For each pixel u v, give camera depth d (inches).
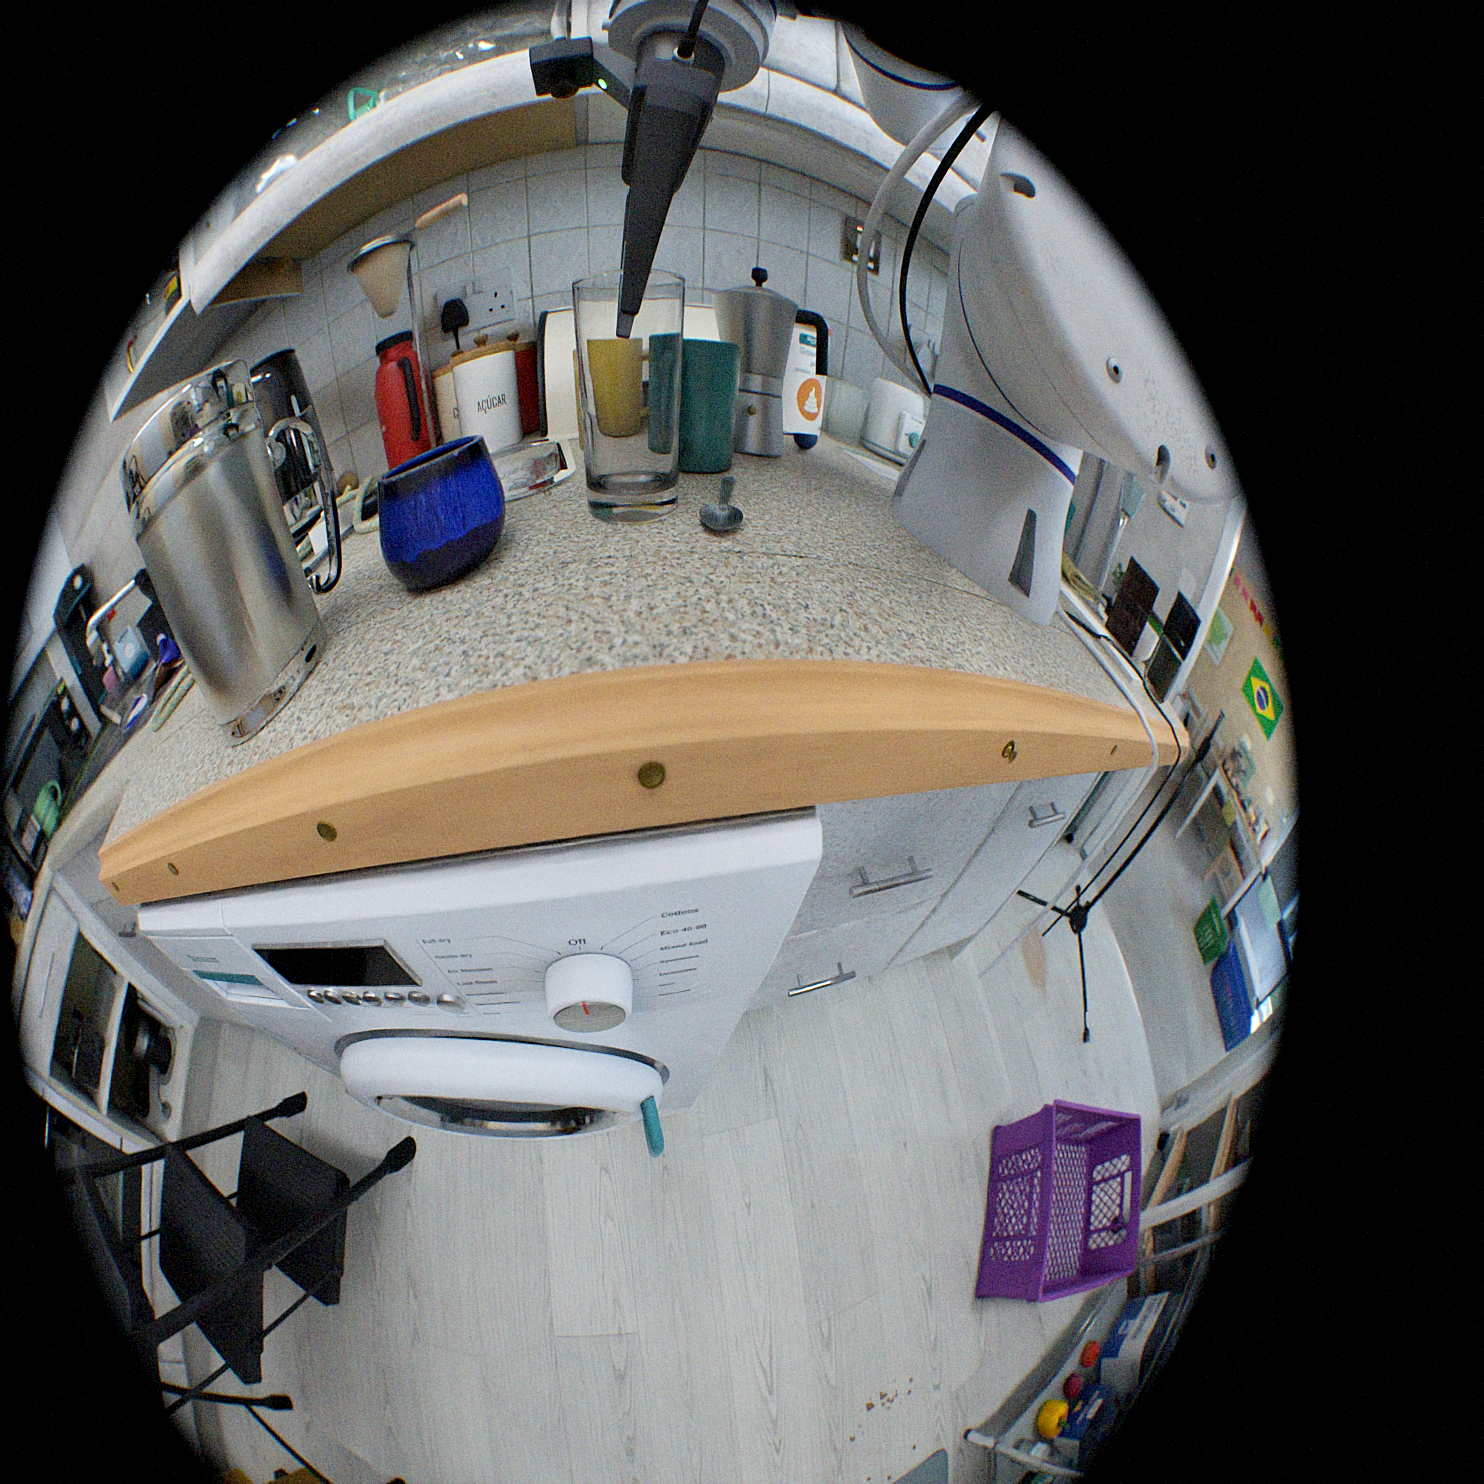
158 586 2.49
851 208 10.59
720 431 10.50
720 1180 30.36
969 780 6.75
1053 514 6.24
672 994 10.56
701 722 5.42
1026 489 6.34
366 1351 18.51
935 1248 23.94
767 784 6.08
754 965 10.12
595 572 7.12
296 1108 28.65
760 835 6.97
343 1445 11.04
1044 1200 17.14
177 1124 18.85
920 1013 36.53
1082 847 44.91
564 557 7.58
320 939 6.83
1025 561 7.67
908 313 15.48
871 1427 15.69
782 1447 16.51
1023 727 5.87
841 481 13.07
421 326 14.90
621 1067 14.43
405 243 7.70
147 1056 18.04
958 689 5.80
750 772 5.86
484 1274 25.33
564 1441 17.55
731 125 5.99
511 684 5.34
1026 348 2.39
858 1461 13.86
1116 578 27.42
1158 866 42.72
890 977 38.95
